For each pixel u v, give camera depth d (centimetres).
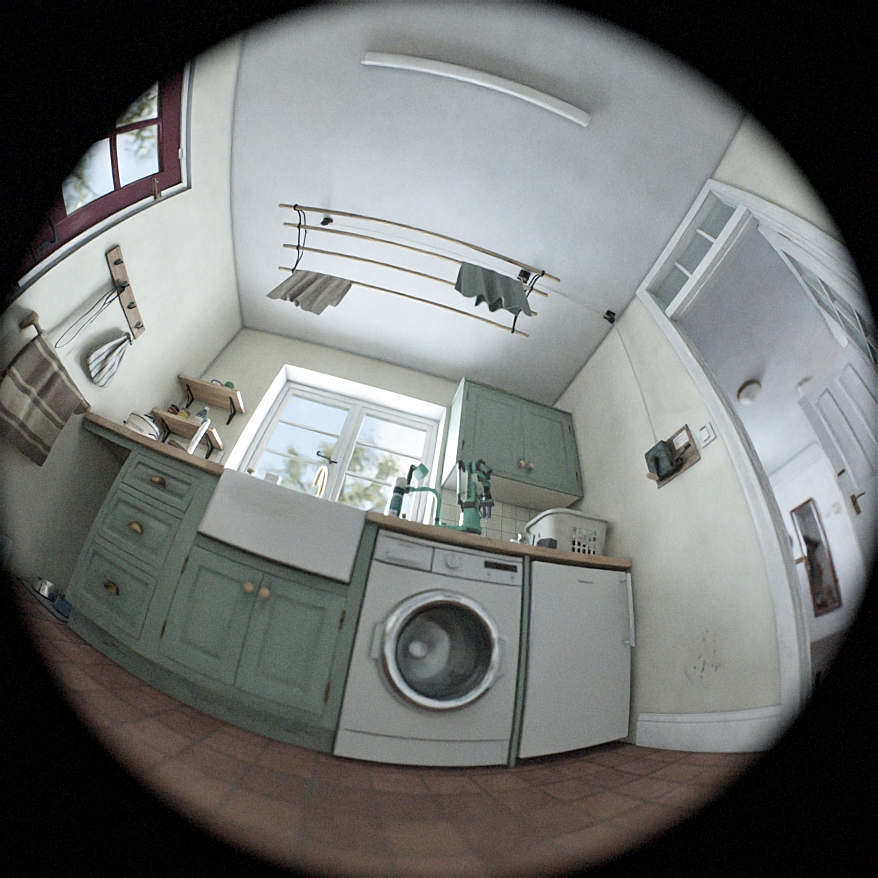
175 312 142.7
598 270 165.2
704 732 52.6
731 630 66.4
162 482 94.3
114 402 111.8
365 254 179.7
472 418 199.1
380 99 100.5
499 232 159.2
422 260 180.3
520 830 31.9
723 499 89.8
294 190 143.9
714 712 55.0
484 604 107.9
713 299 154.4
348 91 95.7
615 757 67.6
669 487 121.0
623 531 143.8
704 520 96.5
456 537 116.9
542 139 110.5
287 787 38.8
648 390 149.7
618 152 105.0
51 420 65.2
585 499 185.9
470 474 154.2
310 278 143.4
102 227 65.7
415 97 99.5
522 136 111.4
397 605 100.5
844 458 99.0
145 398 137.8
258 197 145.5
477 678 89.0
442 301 202.8
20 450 49.6
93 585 63.1
